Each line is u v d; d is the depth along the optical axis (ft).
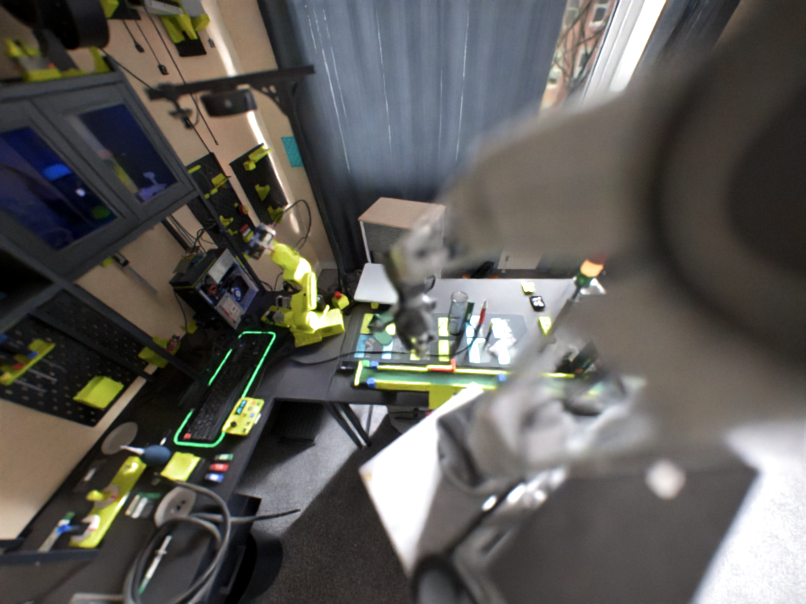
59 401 2.665
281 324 3.924
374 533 4.128
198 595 2.091
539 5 3.963
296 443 5.045
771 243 0.205
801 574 3.516
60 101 2.014
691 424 0.340
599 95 0.319
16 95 1.800
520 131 0.437
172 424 3.059
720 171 0.216
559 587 0.680
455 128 5.288
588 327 0.427
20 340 2.402
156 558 2.220
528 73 4.543
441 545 1.485
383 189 6.329
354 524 4.222
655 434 0.411
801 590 3.423
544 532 0.755
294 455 4.997
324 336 3.789
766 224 0.204
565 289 4.097
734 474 0.815
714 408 0.310
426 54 4.468
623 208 0.333
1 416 2.329
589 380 0.603
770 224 0.202
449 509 1.593
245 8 4.534
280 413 5.220
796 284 0.202
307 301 3.332
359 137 5.519
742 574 3.555
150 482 2.656
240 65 5.093
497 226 0.556
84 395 2.850
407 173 5.992
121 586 2.144
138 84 3.348
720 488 0.794
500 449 0.967
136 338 2.585
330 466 4.823
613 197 0.338
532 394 1.023
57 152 2.010
